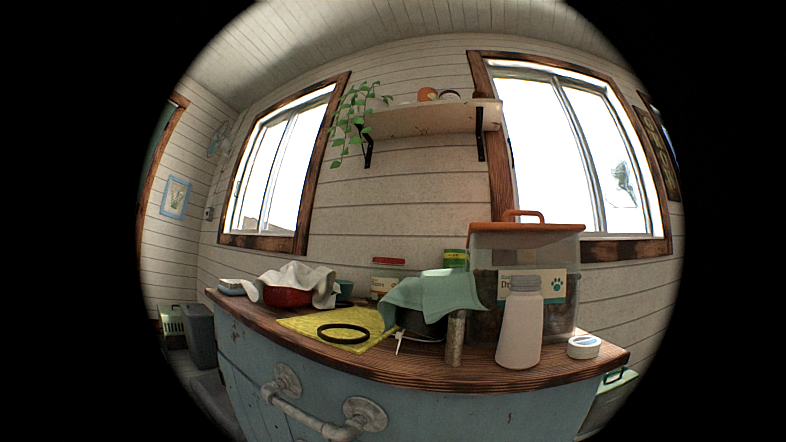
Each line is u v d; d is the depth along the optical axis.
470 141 0.694
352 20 0.777
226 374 0.266
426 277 0.263
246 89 1.164
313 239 0.779
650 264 0.392
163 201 0.739
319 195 0.816
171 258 0.842
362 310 0.458
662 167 0.386
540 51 0.701
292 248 0.780
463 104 0.551
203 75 0.715
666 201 0.368
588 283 0.490
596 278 0.483
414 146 0.746
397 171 0.741
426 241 0.663
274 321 0.268
